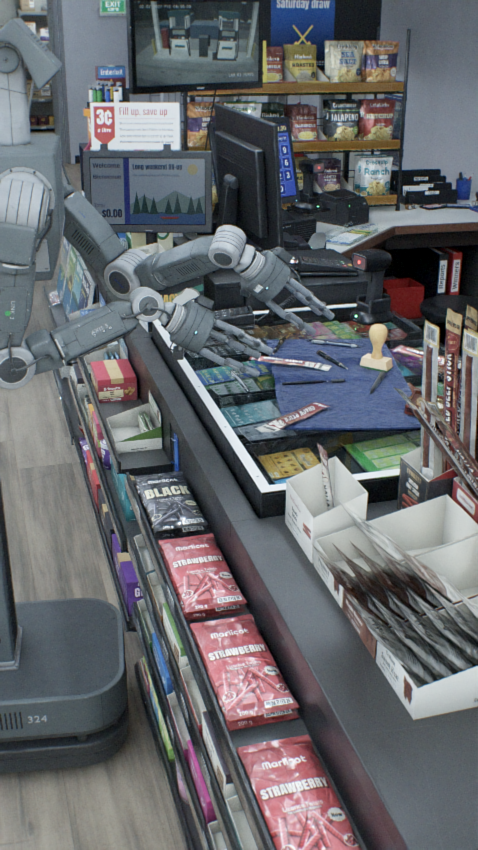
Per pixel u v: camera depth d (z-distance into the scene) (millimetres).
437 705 1234
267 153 2729
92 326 1978
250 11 3292
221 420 1995
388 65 4078
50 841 2214
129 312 1991
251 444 1956
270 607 1503
